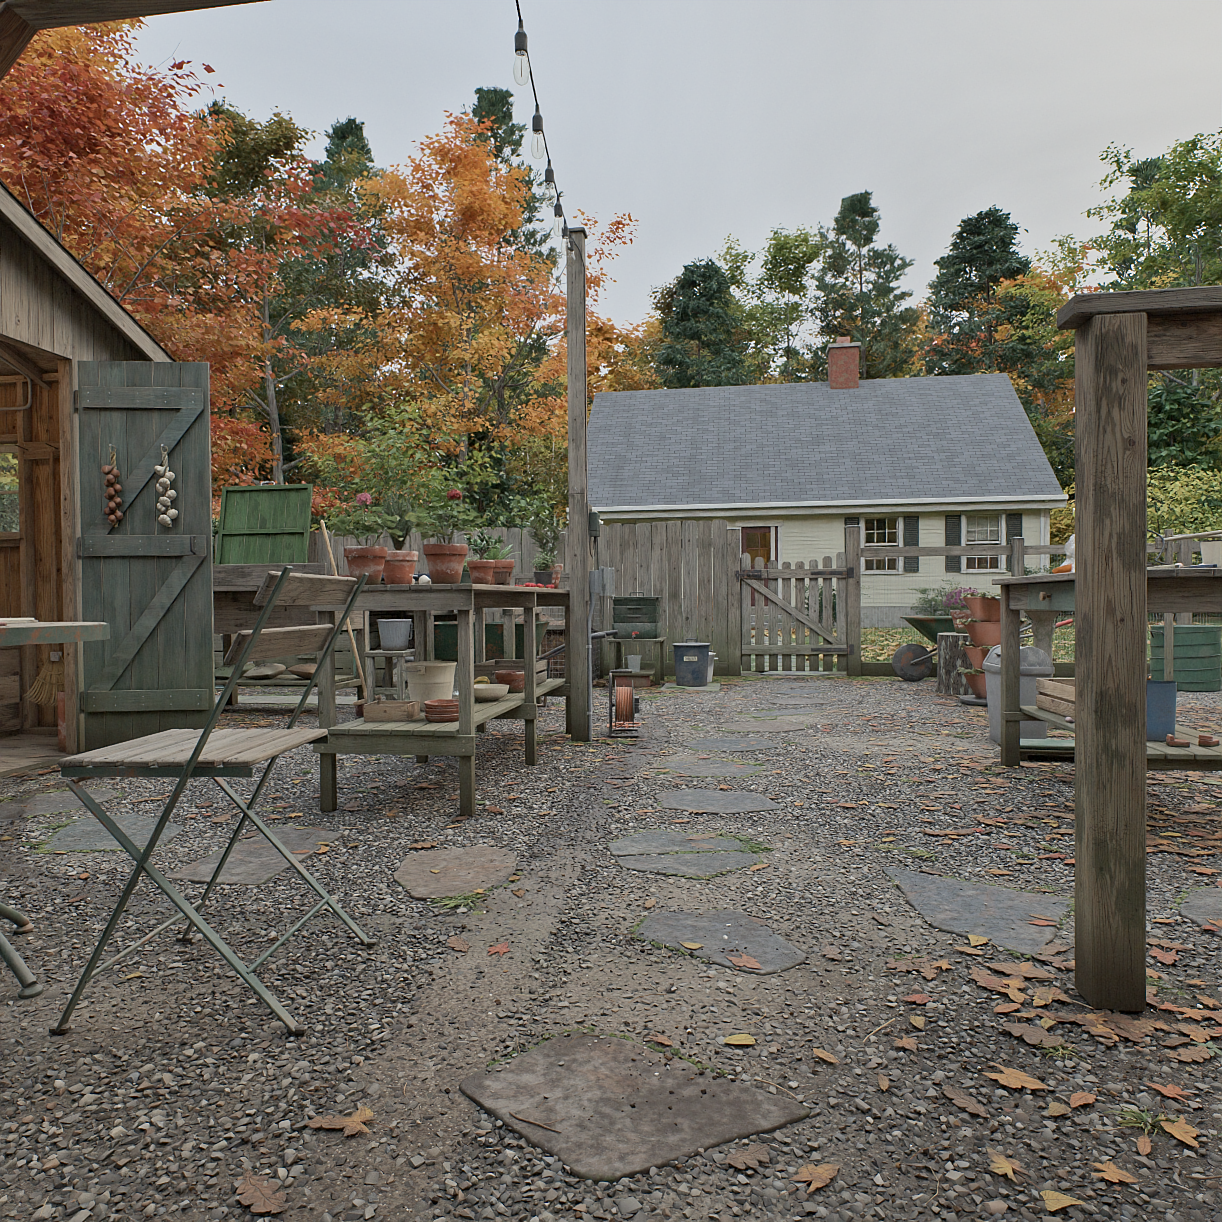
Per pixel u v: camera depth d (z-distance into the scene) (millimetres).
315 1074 1335
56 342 4036
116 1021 1505
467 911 2035
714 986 1619
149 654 4161
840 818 2863
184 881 2259
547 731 4826
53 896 2143
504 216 30477
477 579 3288
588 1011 1523
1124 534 1481
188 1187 1076
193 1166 1113
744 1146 1147
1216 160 30378
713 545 8163
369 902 2100
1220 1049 1378
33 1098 1275
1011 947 1772
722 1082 1286
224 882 2237
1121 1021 1458
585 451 4425
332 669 3001
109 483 4077
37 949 1820
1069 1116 1199
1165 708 2772
